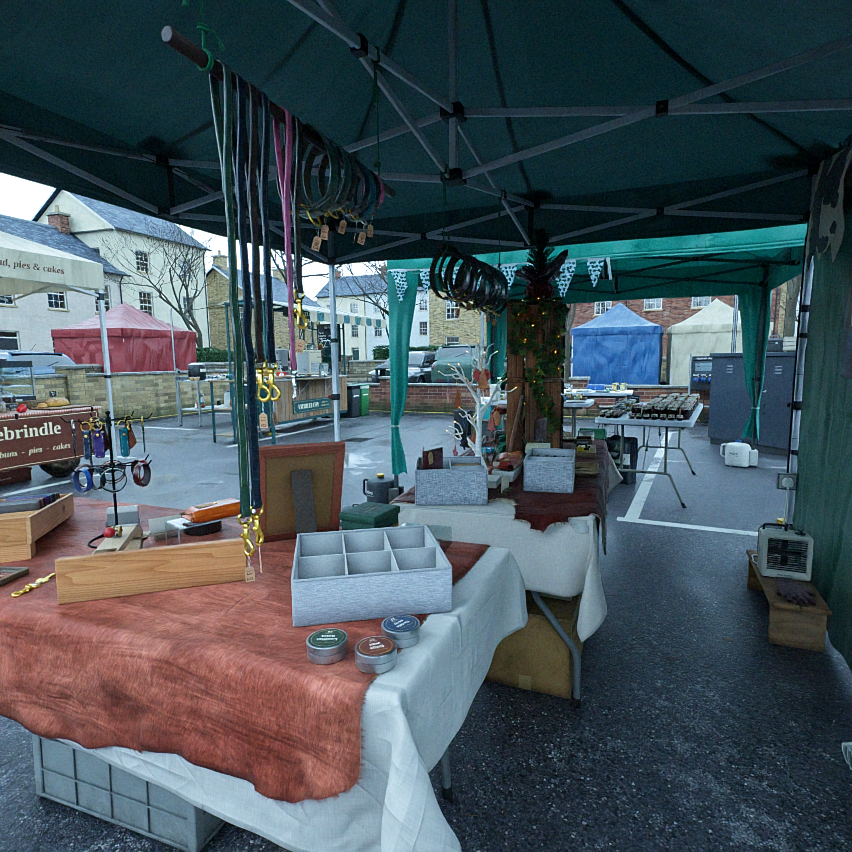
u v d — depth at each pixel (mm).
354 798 955
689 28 2199
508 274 4066
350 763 904
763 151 2941
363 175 1412
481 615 1283
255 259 1119
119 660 1089
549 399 2919
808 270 2767
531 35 2515
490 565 1424
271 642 1051
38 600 1260
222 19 2110
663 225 3277
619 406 5054
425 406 12532
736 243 3538
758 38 2059
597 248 3832
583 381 11130
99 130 2440
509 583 1535
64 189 2319
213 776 1044
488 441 3452
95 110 2310
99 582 1251
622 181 3258
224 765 1015
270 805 998
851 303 2205
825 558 2603
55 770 1653
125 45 2055
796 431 3121
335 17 1387
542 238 3024
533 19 2466
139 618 1160
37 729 1184
